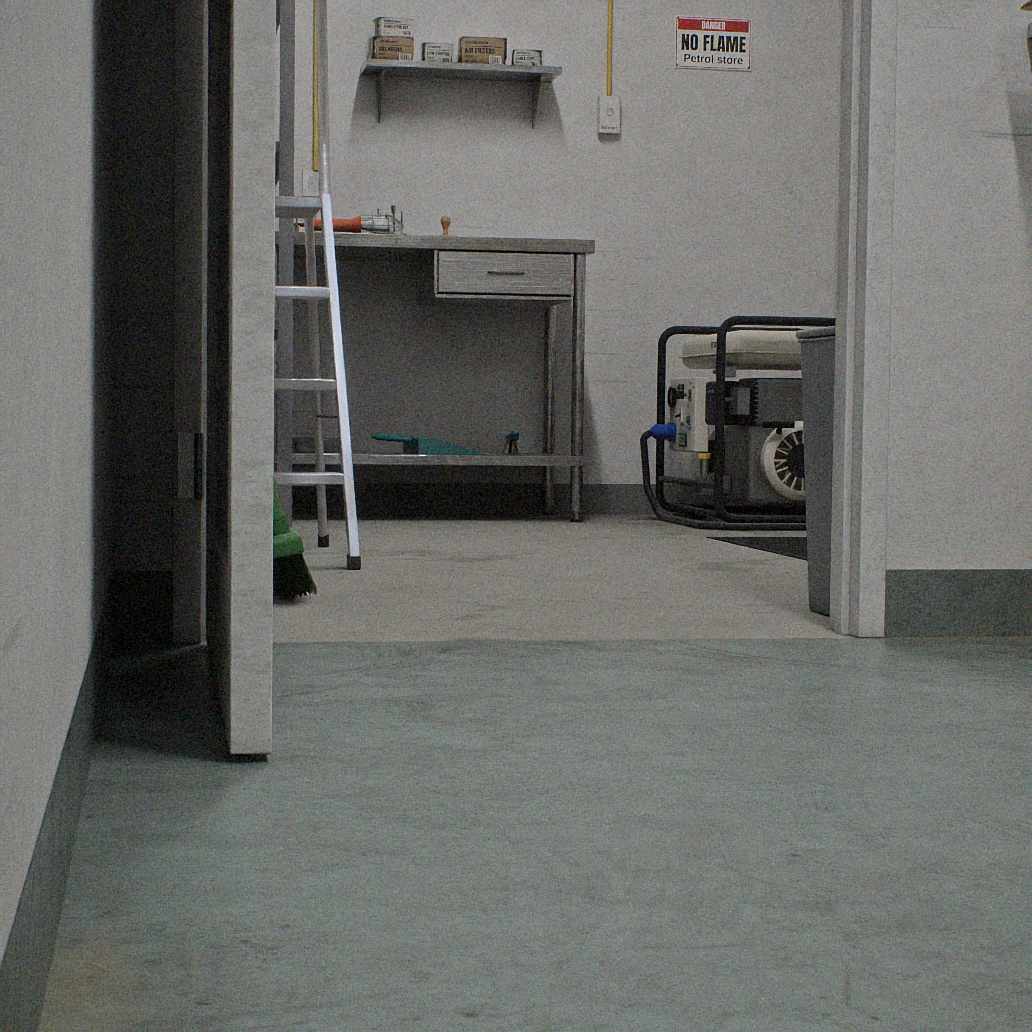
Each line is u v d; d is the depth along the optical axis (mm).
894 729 2049
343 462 4115
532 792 1682
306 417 6365
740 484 5861
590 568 4188
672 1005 1076
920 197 2897
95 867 1386
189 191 2710
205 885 1337
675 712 2150
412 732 1993
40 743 1044
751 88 6562
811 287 6634
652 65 6501
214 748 1883
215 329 2637
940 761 1860
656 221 6530
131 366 2714
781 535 5467
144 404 2720
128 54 2692
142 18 2692
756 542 5074
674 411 6280
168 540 2735
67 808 1342
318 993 1091
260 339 1788
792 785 1728
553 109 6452
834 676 2468
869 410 2895
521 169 6444
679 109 6524
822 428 3210
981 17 2898
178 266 2713
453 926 1237
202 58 2704
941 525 2929
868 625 2912
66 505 1332
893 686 2382
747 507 6404
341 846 1463
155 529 2731
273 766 1791
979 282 2919
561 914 1270
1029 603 2958
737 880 1370
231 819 1555
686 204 6545
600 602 3420
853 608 2931
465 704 2191
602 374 6526
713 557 4565
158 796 1645
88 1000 1073
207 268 2683
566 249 5951
